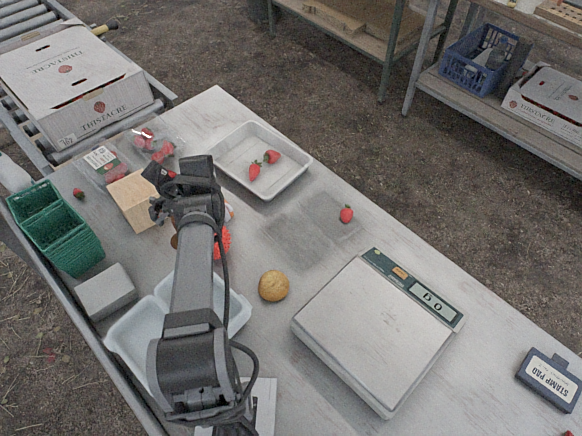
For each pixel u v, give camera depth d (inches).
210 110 52.95
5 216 40.41
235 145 49.13
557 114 81.19
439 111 104.14
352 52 118.32
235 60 116.12
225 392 18.34
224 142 47.90
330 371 34.16
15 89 48.78
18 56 53.04
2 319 71.60
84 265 38.67
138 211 39.89
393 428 31.72
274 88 109.00
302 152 46.56
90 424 61.98
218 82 110.23
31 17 70.16
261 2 120.84
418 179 90.92
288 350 35.14
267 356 34.83
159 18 128.72
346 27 100.33
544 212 85.90
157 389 17.09
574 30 64.24
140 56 116.80
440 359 34.79
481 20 99.65
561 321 72.07
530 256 79.69
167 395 18.13
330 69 113.94
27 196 39.88
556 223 84.29
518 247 80.91
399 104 105.52
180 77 111.46
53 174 46.45
